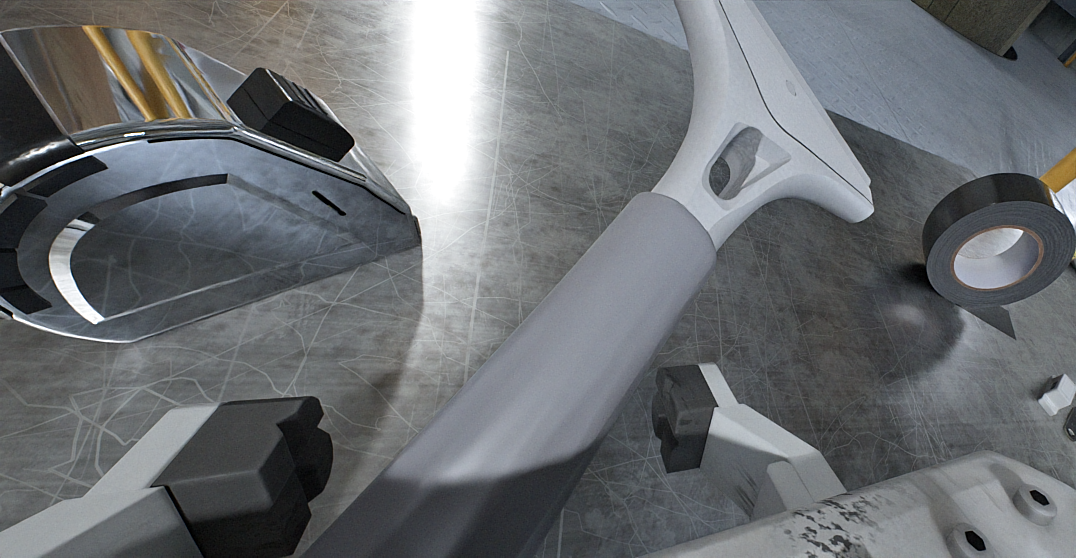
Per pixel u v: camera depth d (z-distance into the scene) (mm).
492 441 68
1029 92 1862
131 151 88
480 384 73
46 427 100
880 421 226
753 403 195
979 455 80
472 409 70
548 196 207
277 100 111
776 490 70
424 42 226
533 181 208
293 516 61
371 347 139
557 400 73
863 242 322
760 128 108
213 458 53
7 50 85
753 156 114
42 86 85
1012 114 1367
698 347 199
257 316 130
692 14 108
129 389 109
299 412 62
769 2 823
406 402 135
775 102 113
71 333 102
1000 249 445
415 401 136
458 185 187
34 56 87
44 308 95
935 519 62
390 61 209
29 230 85
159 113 91
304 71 184
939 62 1285
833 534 56
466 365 149
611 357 80
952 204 295
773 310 236
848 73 804
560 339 76
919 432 235
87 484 98
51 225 87
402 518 61
